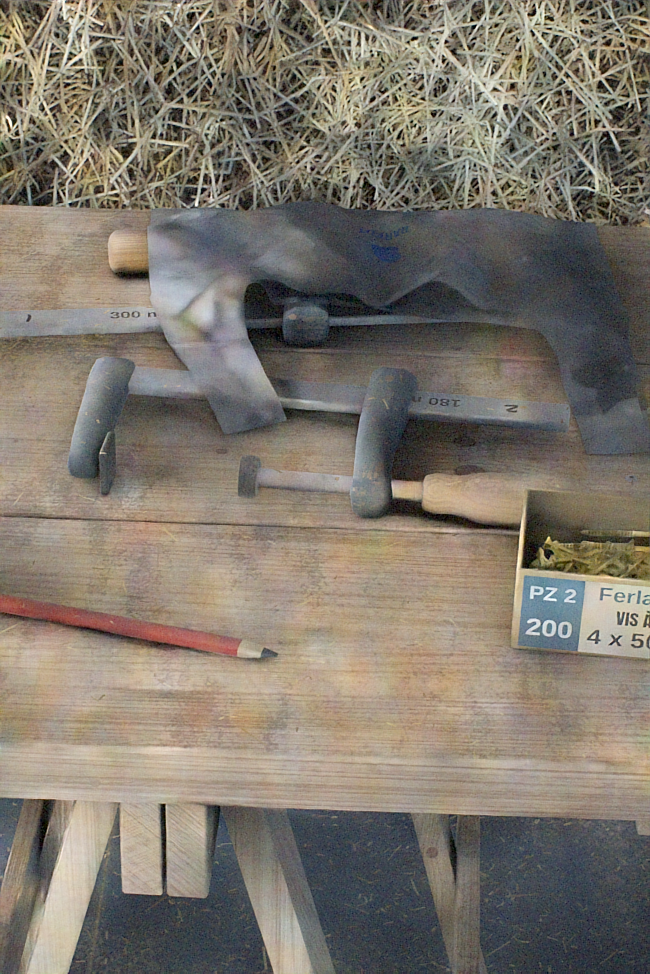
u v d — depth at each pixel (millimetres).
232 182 2809
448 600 1211
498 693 1143
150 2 2644
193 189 2919
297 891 1217
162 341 1447
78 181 2838
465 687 1146
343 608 1202
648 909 2114
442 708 1131
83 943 2057
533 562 1189
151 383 1364
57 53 2813
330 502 1290
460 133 2776
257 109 2803
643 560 1195
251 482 1272
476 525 1274
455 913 1827
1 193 2810
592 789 1107
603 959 2056
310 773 1105
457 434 1358
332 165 2877
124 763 1105
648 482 1317
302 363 1427
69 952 1229
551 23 2714
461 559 1244
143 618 1190
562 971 2042
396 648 1173
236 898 2113
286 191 2791
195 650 1167
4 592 1207
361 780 1107
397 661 1163
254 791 1113
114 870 2141
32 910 1846
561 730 1118
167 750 1100
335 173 2861
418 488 1269
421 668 1159
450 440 1352
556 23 2674
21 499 1285
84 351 1433
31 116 2812
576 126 2788
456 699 1138
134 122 2831
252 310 1447
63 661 1156
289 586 1218
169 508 1281
